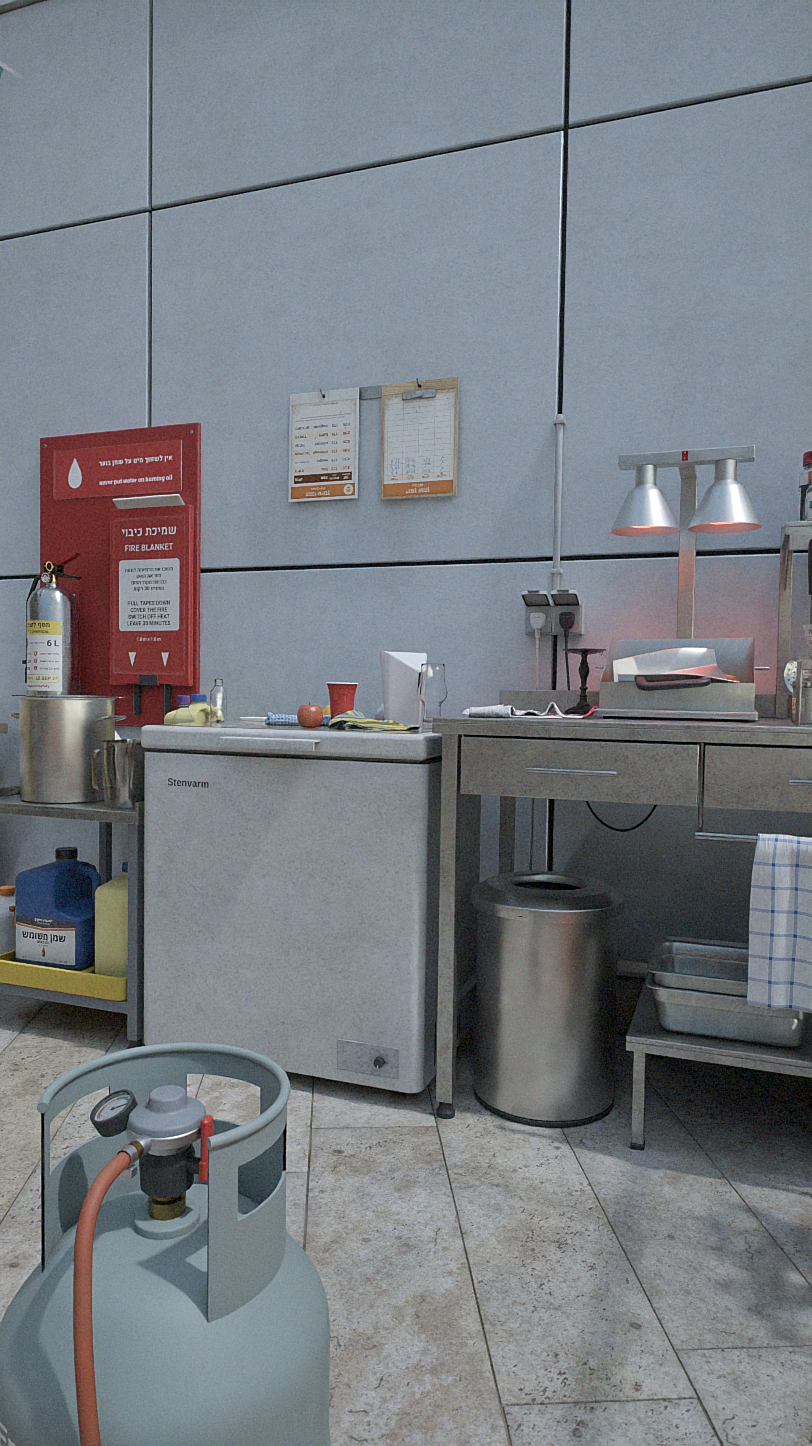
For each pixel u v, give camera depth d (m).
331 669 2.770
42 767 2.438
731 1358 1.309
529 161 2.511
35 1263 1.500
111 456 2.995
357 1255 1.533
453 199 2.588
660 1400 1.230
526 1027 1.988
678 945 2.101
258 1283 0.789
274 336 2.798
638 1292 1.449
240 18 2.800
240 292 2.833
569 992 1.973
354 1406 1.213
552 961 1.969
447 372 2.612
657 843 2.455
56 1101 0.848
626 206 2.426
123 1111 0.831
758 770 1.759
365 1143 1.907
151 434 2.941
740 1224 1.637
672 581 2.419
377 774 2.047
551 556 2.538
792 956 1.709
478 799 2.431
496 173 2.543
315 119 2.726
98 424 3.033
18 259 3.123
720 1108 2.089
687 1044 1.840
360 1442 1.155
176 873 2.240
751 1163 1.849
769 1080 2.243
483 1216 1.650
